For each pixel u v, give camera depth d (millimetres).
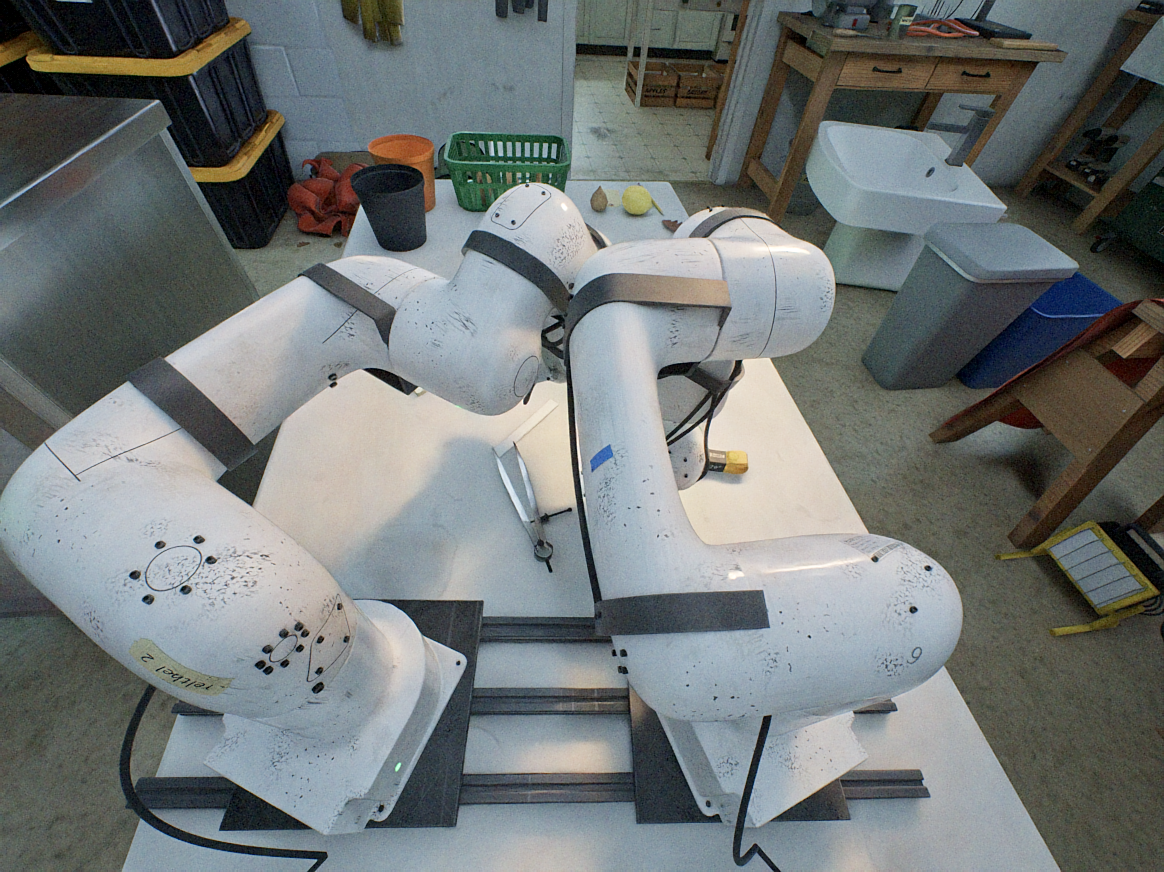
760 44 2474
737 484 620
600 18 4628
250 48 2222
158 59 1638
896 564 218
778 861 383
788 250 286
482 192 1036
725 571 211
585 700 432
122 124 700
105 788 945
